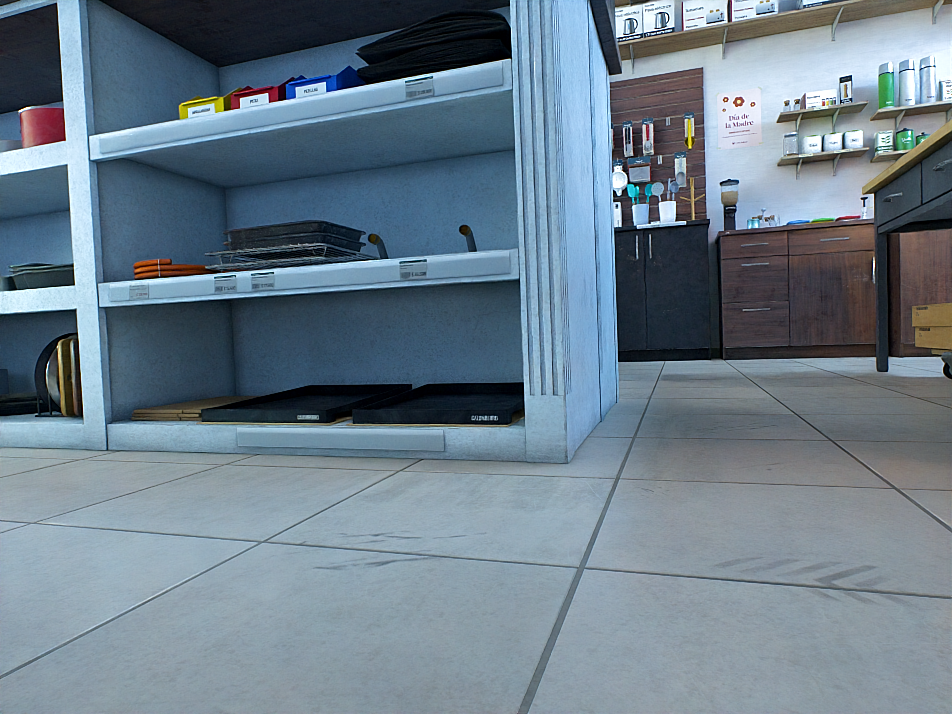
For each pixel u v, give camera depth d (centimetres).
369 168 179.8
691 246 438.1
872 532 71.8
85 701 43.6
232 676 46.1
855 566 62.1
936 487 89.6
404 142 157.1
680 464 111.2
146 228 167.4
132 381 161.8
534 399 116.7
